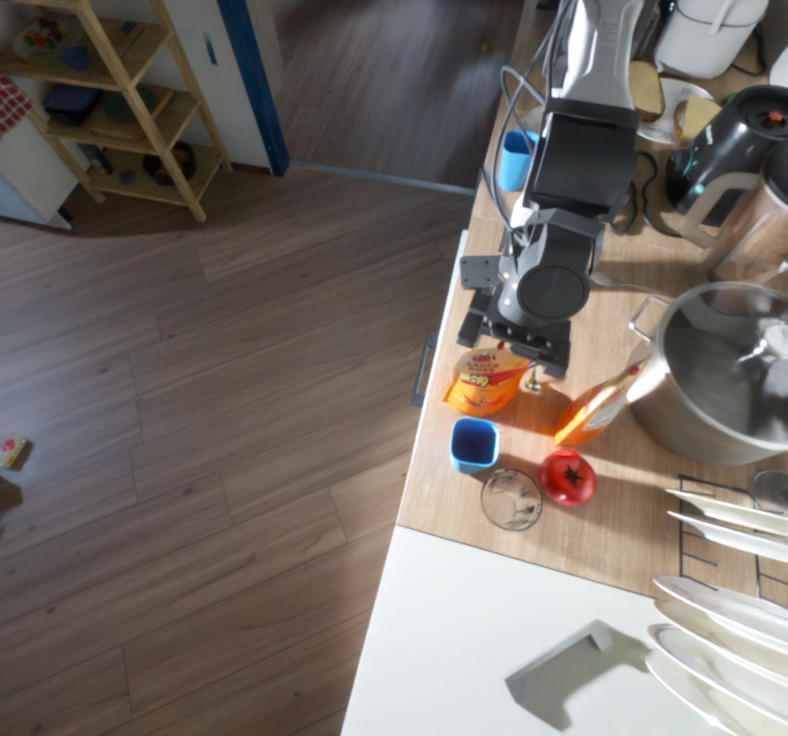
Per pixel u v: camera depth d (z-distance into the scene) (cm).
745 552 63.1
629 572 62.8
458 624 61.2
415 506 68.0
